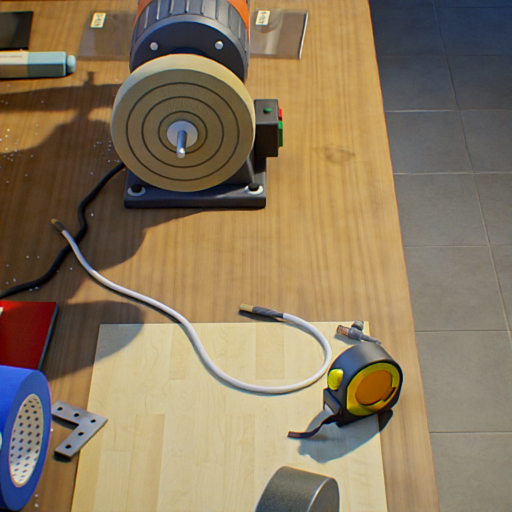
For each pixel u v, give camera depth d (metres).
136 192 1.687
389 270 1.580
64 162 1.782
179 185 1.506
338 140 1.816
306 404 1.394
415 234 3.203
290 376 1.430
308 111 1.879
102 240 1.638
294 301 1.536
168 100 1.448
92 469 1.323
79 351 1.470
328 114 1.872
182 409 1.391
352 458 1.330
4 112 1.890
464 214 3.267
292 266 1.589
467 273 3.077
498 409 2.711
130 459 1.334
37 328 1.490
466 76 3.820
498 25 4.071
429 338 2.893
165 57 1.450
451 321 2.938
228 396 1.406
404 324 1.500
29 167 1.773
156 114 1.457
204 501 1.287
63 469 1.326
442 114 3.652
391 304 1.529
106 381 1.428
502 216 3.258
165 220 1.670
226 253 1.612
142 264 1.597
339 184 1.729
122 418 1.381
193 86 1.438
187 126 1.460
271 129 1.706
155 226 1.660
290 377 1.428
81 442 1.348
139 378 1.431
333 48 2.029
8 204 1.704
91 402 1.402
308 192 1.716
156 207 1.689
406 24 4.086
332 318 1.510
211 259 1.603
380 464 1.323
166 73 1.431
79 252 1.602
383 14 4.142
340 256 1.604
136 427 1.370
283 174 1.750
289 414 1.382
